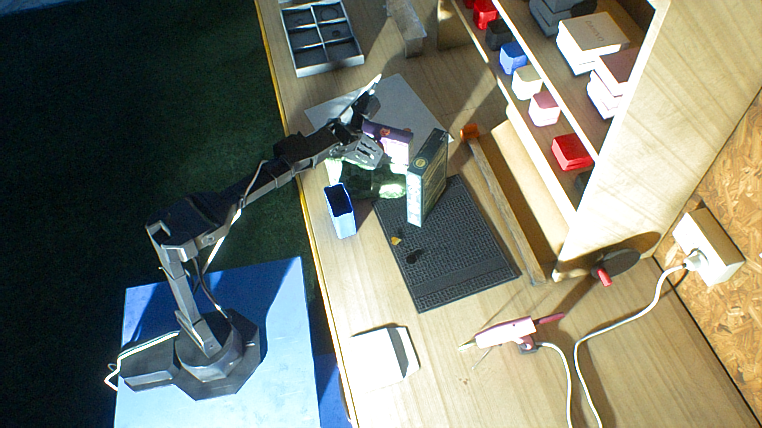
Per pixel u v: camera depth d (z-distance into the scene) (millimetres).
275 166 1046
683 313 1173
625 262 1158
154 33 3241
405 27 1632
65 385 2090
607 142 875
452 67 1634
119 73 3070
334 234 1329
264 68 3024
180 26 3272
